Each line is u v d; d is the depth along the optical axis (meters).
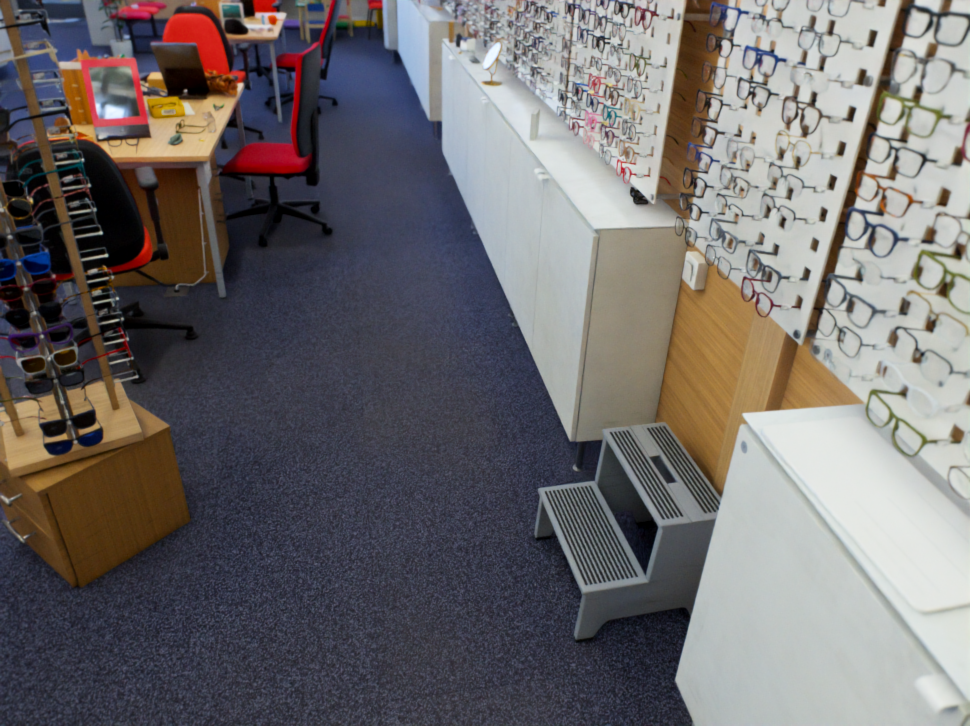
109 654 1.983
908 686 0.996
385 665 1.984
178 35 4.917
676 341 2.386
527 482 2.638
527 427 2.918
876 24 1.226
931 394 1.167
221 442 2.771
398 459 2.722
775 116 1.531
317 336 3.471
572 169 2.664
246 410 2.950
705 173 1.845
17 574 2.204
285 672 1.956
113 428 2.137
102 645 2.006
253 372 3.188
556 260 2.606
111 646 2.005
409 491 2.576
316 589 2.195
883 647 1.040
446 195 5.227
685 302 2.302
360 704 1.885
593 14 2.474
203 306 3.685
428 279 4.042
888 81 1.248
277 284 3.925
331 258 4.235
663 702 1.919
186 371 3.176
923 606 0.997
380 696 1.906
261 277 3.990
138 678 1.926
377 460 2.713
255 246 4.343
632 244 2.225
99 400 2.252
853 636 1.105
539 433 2.888
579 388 2.469
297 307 3.711
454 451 2.774
